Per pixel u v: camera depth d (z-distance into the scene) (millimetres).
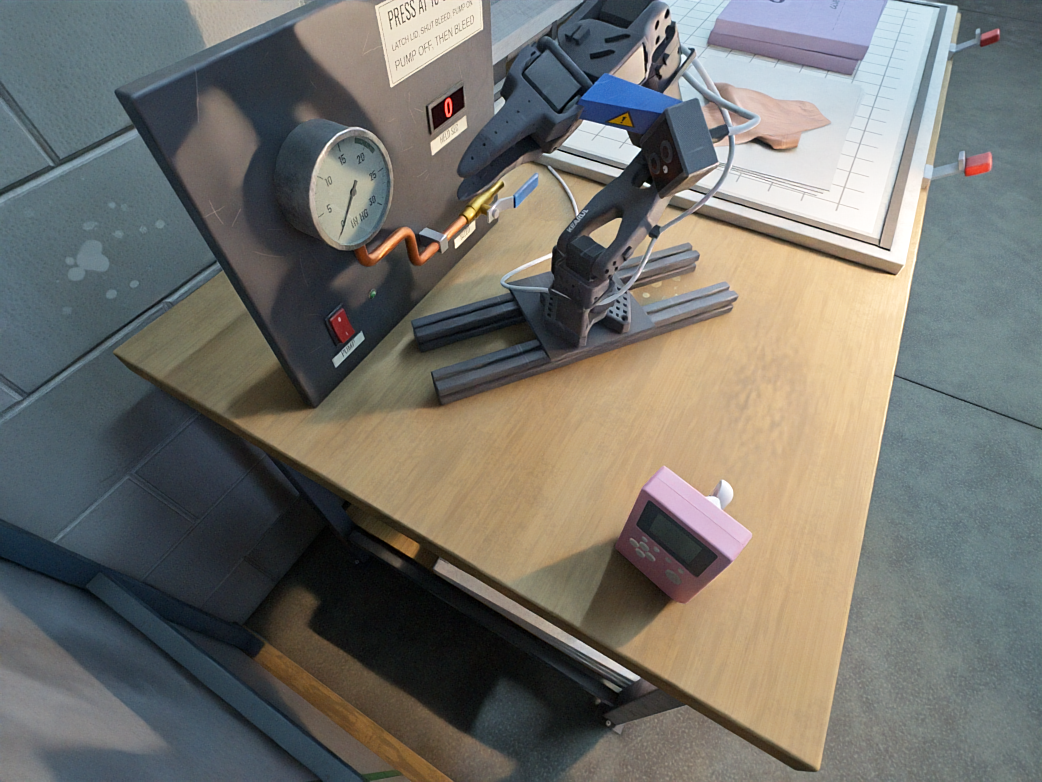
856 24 1032
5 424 621
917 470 1487
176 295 746
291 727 635
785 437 548
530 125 298
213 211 369
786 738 392
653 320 606
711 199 768
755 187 786
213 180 360
